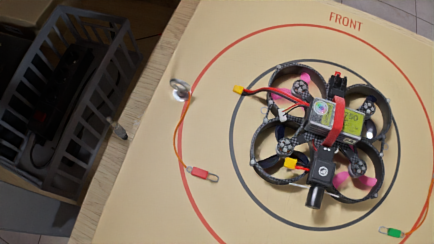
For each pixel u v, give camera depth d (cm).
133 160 36.8
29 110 66.5
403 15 103.1
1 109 54.6
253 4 44.5
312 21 43.4
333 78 36.1
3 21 70.0
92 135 66.6
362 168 32.7
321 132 33.1
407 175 35.5
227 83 40.1
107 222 34.3
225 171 36.3
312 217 34.3
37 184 48.6
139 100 42.3
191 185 35.8
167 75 40.6
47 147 65.7
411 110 38.6
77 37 73.4
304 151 36.9
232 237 33.7
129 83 70.8
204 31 42.9
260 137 37.6
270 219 34.3
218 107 39.0
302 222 34.1
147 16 77.9
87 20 78.3
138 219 34.4
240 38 42.4
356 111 32.1
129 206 34.9
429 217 33.5
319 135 34.1
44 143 65.9
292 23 43.3
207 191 35.5
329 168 31.7
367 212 34.2
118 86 70.5
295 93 36.6
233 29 42.9
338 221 34.0
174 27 46.3
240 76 40.4
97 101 69.3
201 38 42.5
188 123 38.3
